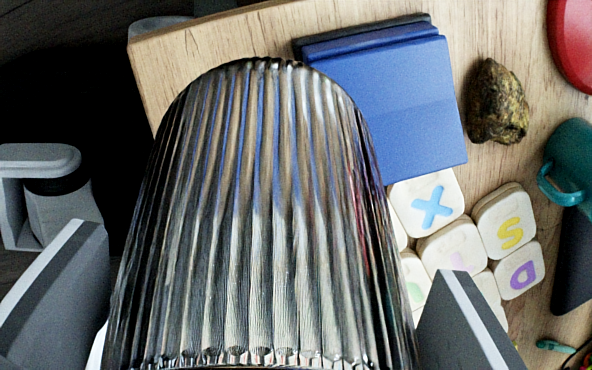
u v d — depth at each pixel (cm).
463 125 45.6
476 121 43.4
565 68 43.1
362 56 35.5
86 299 9.3
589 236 56.7
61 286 8.0
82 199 82.8
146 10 103.6
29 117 91.8
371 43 36.3
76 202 81.7
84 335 9.2
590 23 40.6
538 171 45.9
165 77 37.7
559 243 57.4
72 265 8.7
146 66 36.9
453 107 37.6
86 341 9.3
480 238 50.7
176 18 103.0
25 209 101.4
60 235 9.6
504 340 8.4
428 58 36.3
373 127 37.1
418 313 54.5
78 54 95.9
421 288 52.4
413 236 49.6
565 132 46.7
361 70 35.8
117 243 111.0
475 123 43.6
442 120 37.6
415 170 37.7
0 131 91.3
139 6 102.8
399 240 49.4
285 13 37.3
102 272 10.3
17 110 90.3
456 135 37.9
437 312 10.7
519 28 41.8
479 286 54.7
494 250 52.3
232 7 47.6
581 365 77.6
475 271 53.0
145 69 37.0
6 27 95.9
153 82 37.7
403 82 36.6
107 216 107.0
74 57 94.1
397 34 36.6
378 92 36.5
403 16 38.8
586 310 68.0
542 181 44.5
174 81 38.0
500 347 8.2
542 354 70.8
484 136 43.6
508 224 51.1
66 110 93.3
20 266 127.8
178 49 36.9
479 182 49.4
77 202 81.8
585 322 70.0
